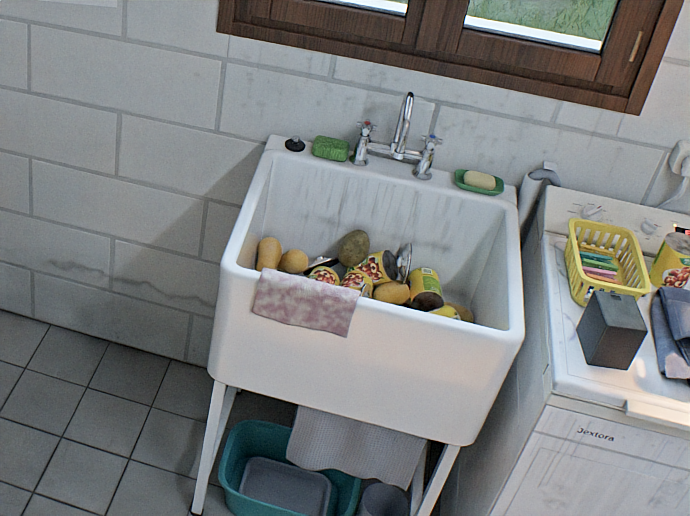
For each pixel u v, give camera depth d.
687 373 1.435
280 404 2.539
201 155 2.276
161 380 2.618
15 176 2.549
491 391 1.640
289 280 1.688
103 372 2.641
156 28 2.139
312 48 2.004
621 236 1.728
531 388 1.626
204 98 2.188
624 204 1.845
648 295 1.661
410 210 2.021
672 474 1.486
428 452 2.385
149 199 2.411
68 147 2.424
